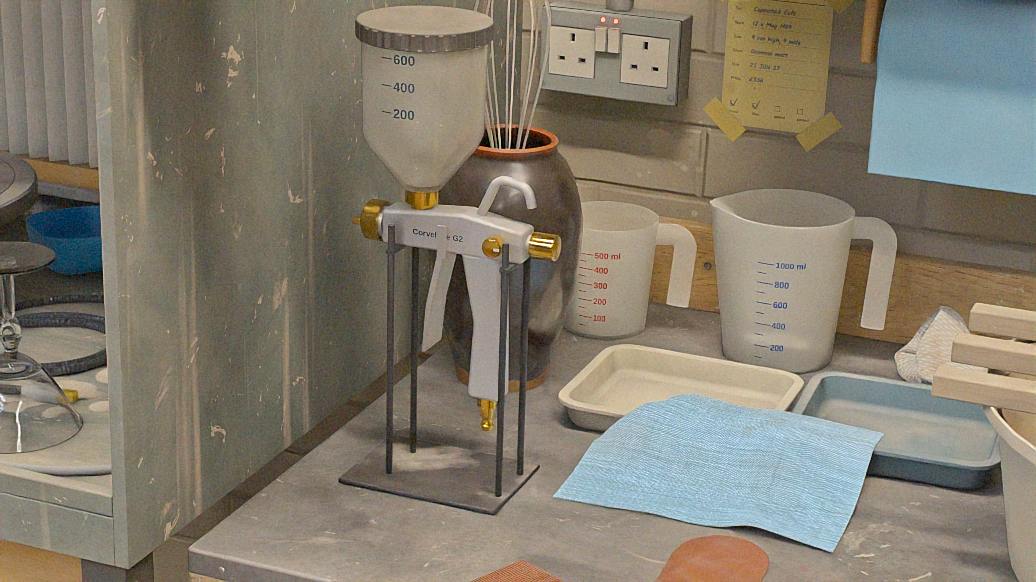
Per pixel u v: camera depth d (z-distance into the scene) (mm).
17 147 2087
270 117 1555
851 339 1960
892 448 1639
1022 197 1881
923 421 1763
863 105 1913
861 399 1787
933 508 1602
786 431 1656
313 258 1664
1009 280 1890
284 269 1618
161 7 1383
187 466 1519
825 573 1490
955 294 1914
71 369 1705
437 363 1866
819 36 1908
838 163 1941
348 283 1735
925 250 1933
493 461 1649
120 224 1377
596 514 1572
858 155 1930
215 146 1482
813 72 1922
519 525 1550
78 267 1929
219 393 1548
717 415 1687
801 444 1643
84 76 2037
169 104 1412
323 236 1675
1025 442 1361
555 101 2037
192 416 1514
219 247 1512
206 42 1447
